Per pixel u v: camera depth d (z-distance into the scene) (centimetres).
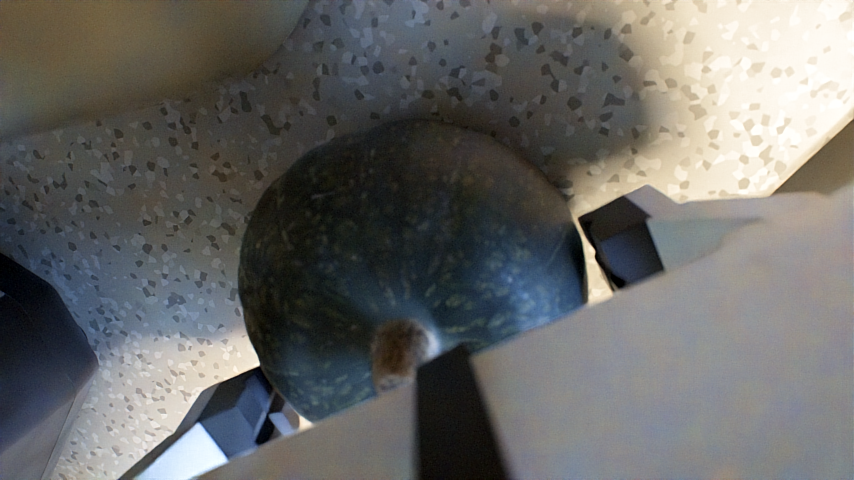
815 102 11.3
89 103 7.5
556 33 11.5
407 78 12.3
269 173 13.7
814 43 10.9
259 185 13.8
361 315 9.1
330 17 12.1
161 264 15.2
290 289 9.1
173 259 15.0
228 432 10.2
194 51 8.7
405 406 5.6
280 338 9.4
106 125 13.8
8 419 12.2
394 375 8.2
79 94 7.0
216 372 16.3
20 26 5.1
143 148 13.9
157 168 14.1
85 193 14.7
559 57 11.7
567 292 9.3
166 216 14.6
